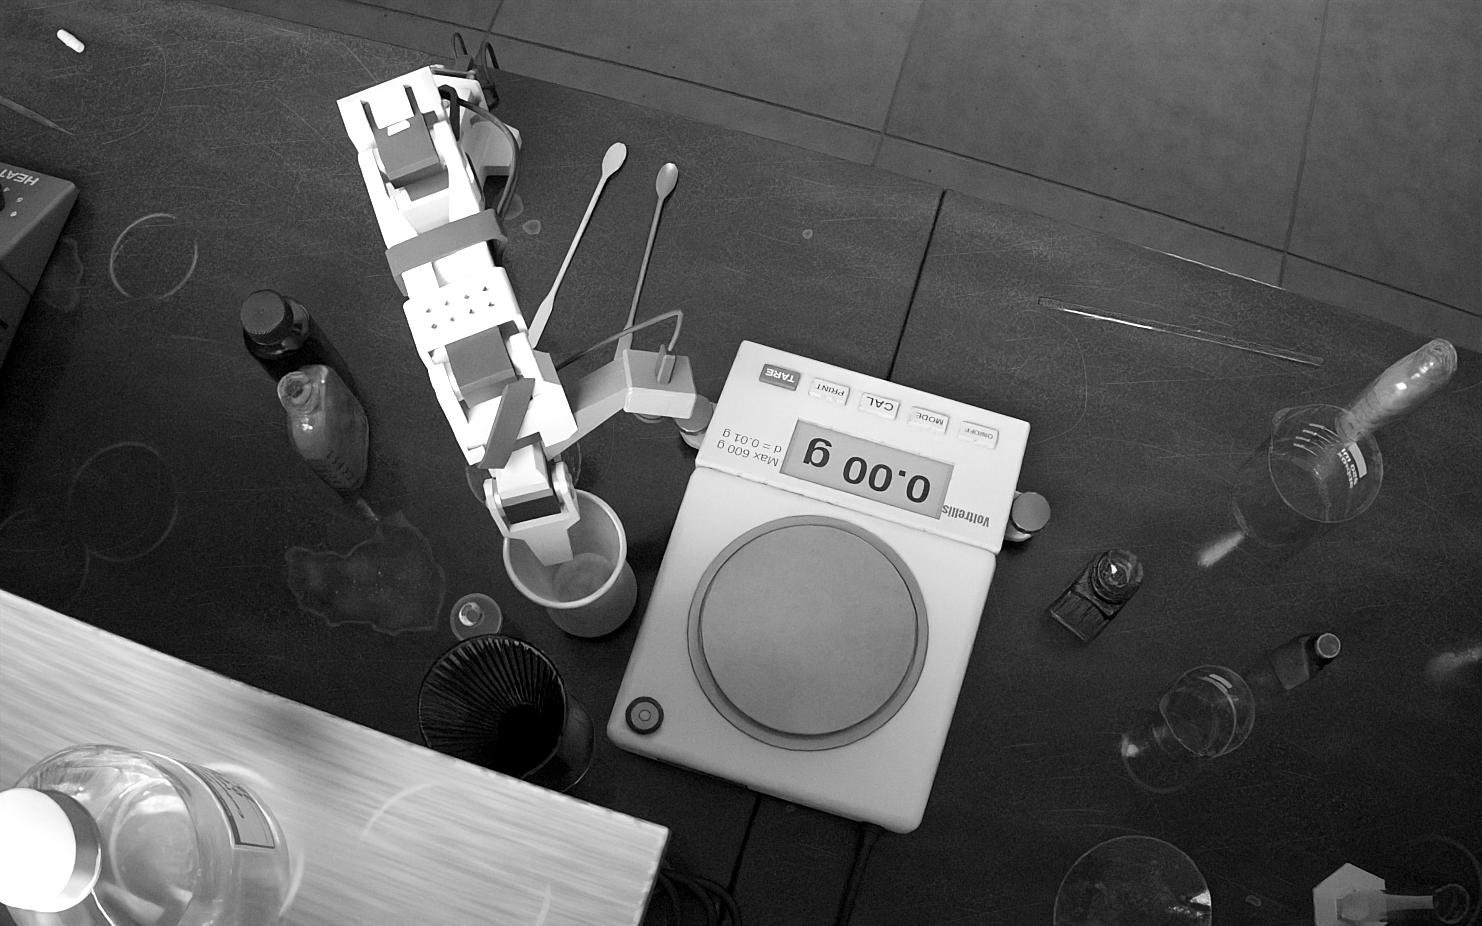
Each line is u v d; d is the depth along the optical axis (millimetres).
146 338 1060
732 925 938
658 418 844
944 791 963
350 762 620
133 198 1091
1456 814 948
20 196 1052
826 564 930
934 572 940
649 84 2091
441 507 1021
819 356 1046
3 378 1054
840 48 2102
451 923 601
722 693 922
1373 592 992
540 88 1107
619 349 1048
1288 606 991
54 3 1143
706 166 1087
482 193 995
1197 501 1013
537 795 615
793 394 999
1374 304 1985
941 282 1059
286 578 1009
